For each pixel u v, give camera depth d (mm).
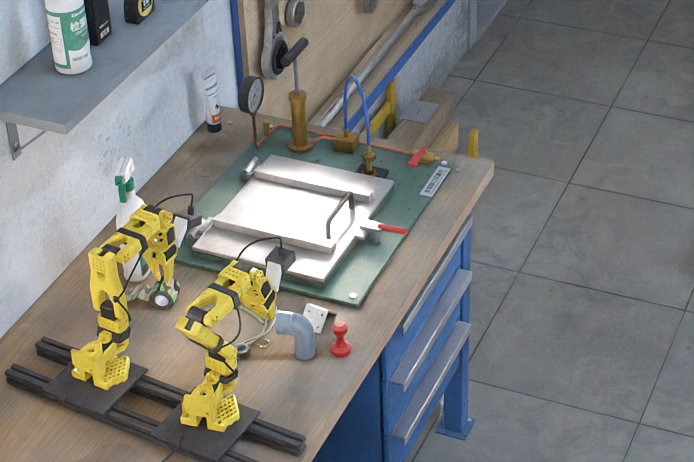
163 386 2881
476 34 5576
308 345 2953
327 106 4274
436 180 3435
